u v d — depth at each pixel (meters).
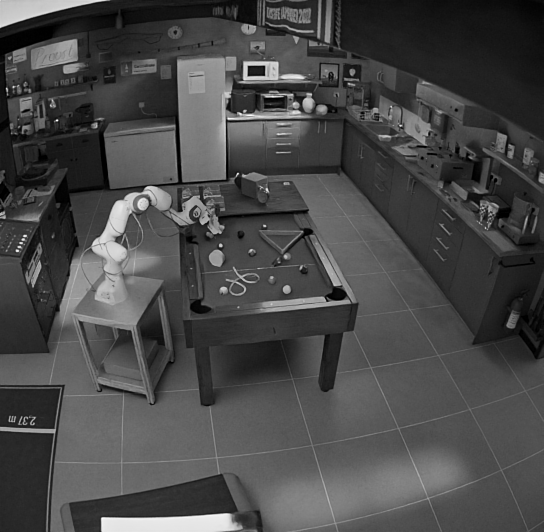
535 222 2.995
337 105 6.394
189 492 2.205
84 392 3.030
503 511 2.096
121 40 5.307
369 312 3.838
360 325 3.698
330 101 6.346
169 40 5.486
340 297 2.761
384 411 2.928
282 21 1.678
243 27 5.531
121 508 2.076
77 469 2.468
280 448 2.699
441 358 3.339
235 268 2.975
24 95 5.290
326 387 3.055
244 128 5.822
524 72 0.453
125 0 1.749
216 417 2.908
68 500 2.257
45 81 5.428
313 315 2.603
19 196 3.693
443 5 0.597
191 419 2.887
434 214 3.971
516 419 2.733
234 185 3.928
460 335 3.557
